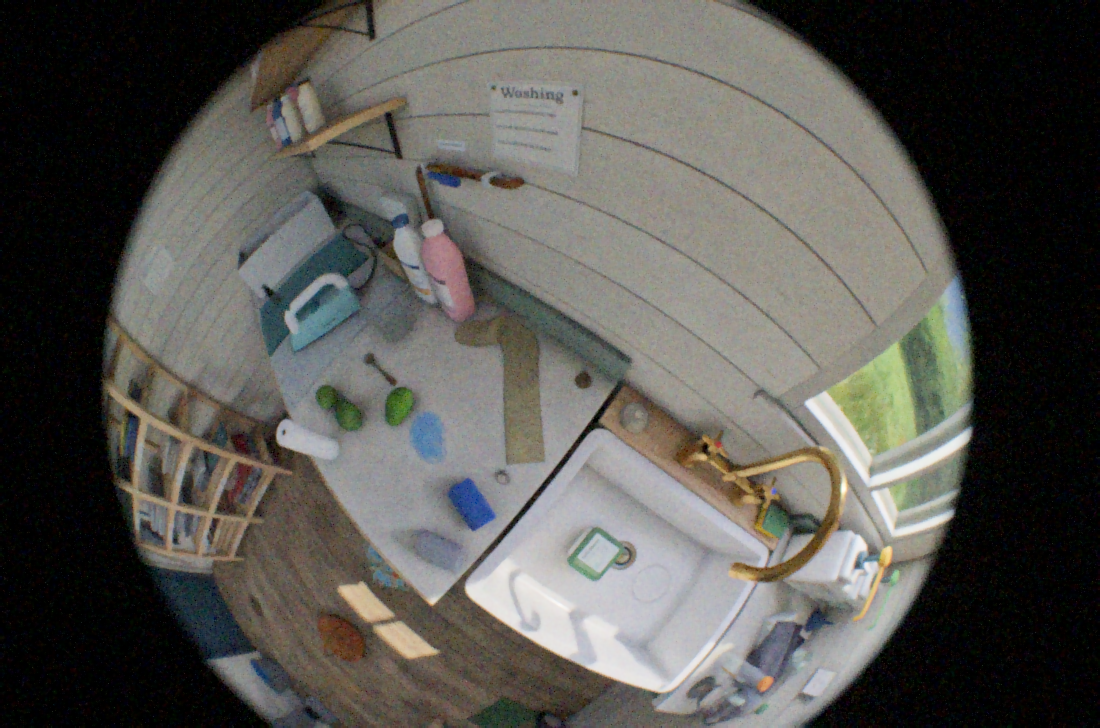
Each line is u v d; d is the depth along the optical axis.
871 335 0.131
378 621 0.959
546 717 0.658
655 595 0.580
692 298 0.315
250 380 1.062
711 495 0.483
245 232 0.621
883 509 0.169
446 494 0.479
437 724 0.560
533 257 0.468
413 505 0.466
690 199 0.215
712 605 0.435
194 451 0.679
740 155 0.138
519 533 0.470
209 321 0.638
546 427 0.536
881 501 0.178
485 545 0.442
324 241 0.831
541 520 0.684
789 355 0.250
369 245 0.784
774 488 0.371
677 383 0.466
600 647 0.419
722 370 0.363
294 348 0.580
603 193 0.279
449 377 0.577
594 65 0.134
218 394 0.837
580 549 0.557
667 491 0.512
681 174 0.198
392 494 0.472
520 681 0.852
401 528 0.445
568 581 0.611
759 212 0.169
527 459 0.507
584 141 0.230
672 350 0.415
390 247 0.685
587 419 0.544
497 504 0.475
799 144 0.082
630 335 0.462
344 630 0.853
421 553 0.386
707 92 0.103
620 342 0.497
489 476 0.496
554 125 0.228
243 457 0.853
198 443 0.529
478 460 0.508
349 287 0.598
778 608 0.336
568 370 0.587
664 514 0.662
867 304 0.119
